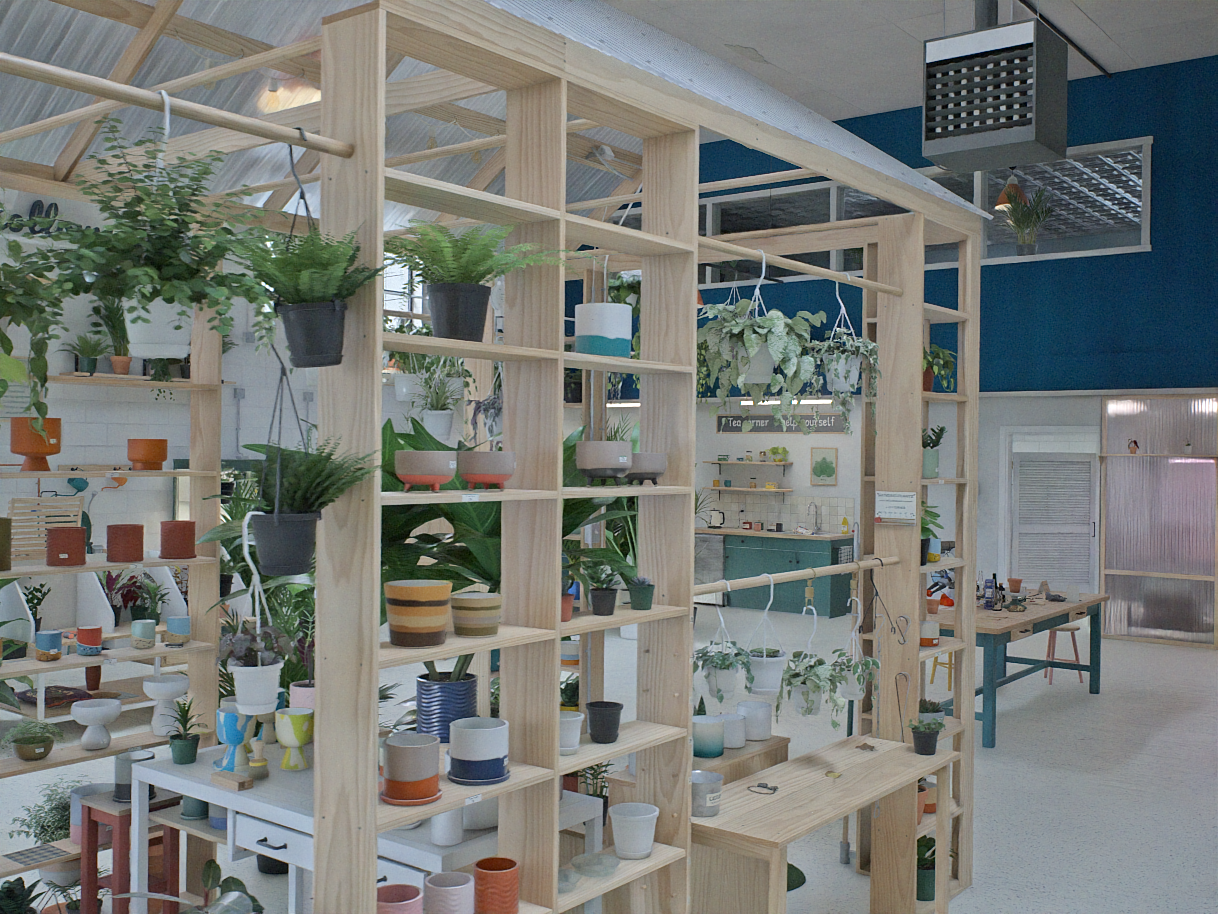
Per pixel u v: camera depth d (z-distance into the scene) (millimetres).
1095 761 7346
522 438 3084
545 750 3034
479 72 2970
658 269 3554
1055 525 12968
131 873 4175
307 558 2478
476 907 2954
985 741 7660
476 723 2999
